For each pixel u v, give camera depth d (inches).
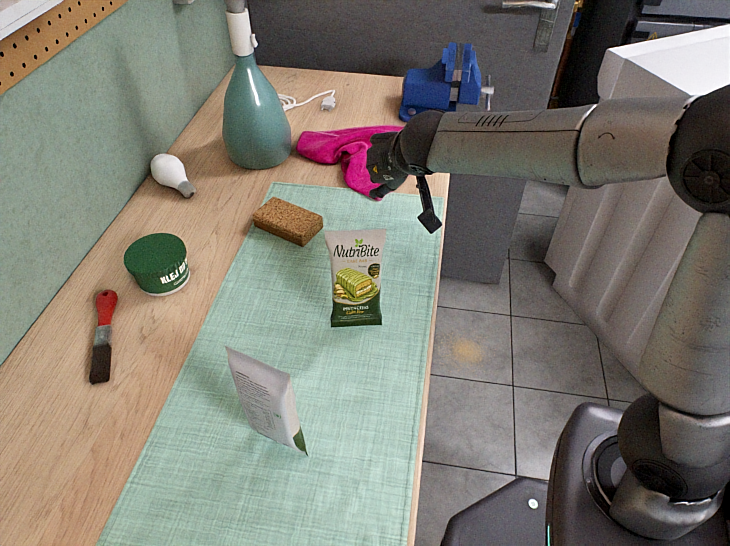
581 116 17.88
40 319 31.16
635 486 23.60
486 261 76.28
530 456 60.84
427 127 24.56
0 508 23.63
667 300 17.78
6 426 26.39
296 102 49.54
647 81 54.04
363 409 27.20
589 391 66.91
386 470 24.97
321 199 39.29
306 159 43.01
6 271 28.72
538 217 90.78
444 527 55.32
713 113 14.02
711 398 18.59
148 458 25.26
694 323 17.19
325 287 33.11
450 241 74.80
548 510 26.63
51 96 30.45
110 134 36.26
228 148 41.29
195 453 25.46
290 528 23.12
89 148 34.28
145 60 39.34
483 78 57.22
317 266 34.40
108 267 34.20
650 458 21.60
